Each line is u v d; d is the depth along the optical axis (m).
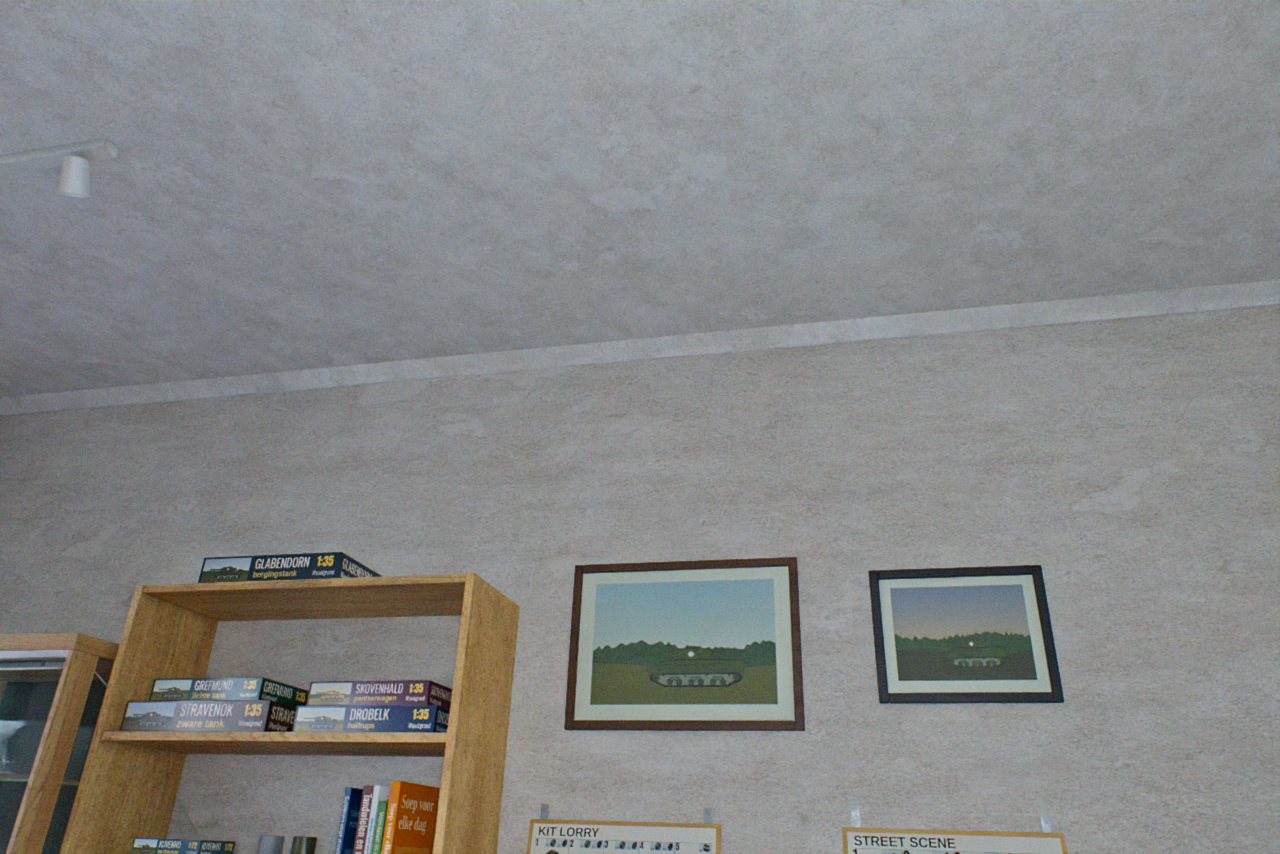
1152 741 1.843
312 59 1.654
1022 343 2.292
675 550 2.258
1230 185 1.877
